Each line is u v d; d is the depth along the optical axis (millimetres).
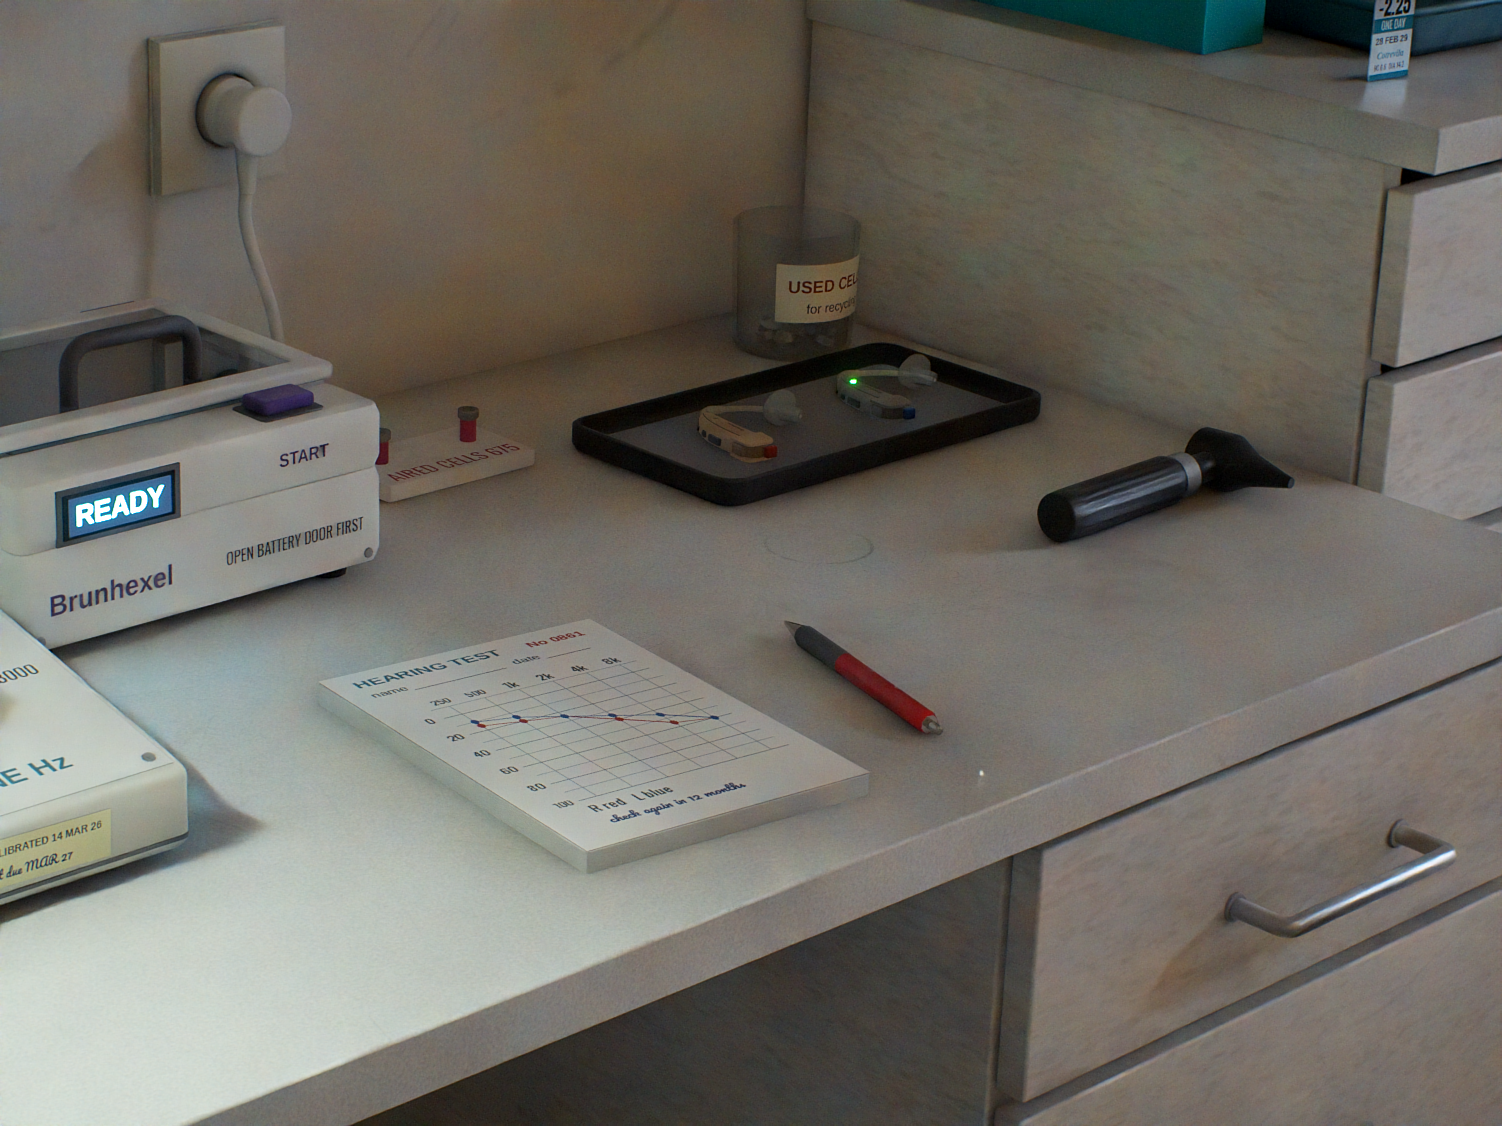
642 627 1710
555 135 2068
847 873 1476
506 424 1986
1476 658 1779
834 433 1980
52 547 1618
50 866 1400
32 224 1831
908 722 1609
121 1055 1298
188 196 1896
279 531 1707
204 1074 1287
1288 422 1987
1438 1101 1898
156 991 1345
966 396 2052
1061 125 2059
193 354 1712
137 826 1426
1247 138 1965
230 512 1683
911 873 1506
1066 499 1831
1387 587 1802
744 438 1933
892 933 1664
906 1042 1674
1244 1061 1751
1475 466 2013
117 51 1838
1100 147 2041
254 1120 1278
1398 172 1915
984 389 2056
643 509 1865
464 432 1922
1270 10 2080
